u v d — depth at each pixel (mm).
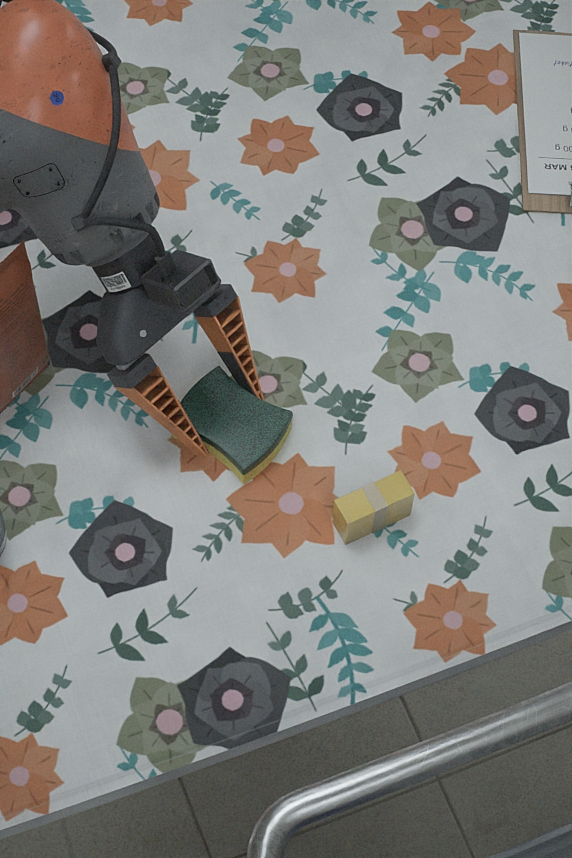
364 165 1450
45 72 1094
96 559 1249
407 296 1378
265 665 1207
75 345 1349
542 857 1018
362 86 1499
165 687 1197
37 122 1099
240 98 1489
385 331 1359
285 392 1328
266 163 1450
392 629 1223
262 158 1453
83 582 1239
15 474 1286
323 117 1479
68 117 1108
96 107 1122
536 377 1338
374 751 1889
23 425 1309
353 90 1496
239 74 1505
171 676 1201
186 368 1339
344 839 1834
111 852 1822
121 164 1150
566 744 1894
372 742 1895
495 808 1854
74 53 1104
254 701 1192
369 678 1202
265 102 1487
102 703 1190
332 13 1547
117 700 1191
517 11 1553
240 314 1277
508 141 1467
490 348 1352
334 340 1354
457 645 1217
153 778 1166
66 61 1100
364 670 1206
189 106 1484
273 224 1415
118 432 1307
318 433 1309
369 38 1531
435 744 927
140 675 1201
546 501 1280
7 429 1307
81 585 1238
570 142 1462
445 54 1521
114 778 1160
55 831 1833
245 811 1850
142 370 1222
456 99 1492
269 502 1277
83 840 1828
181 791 1861
